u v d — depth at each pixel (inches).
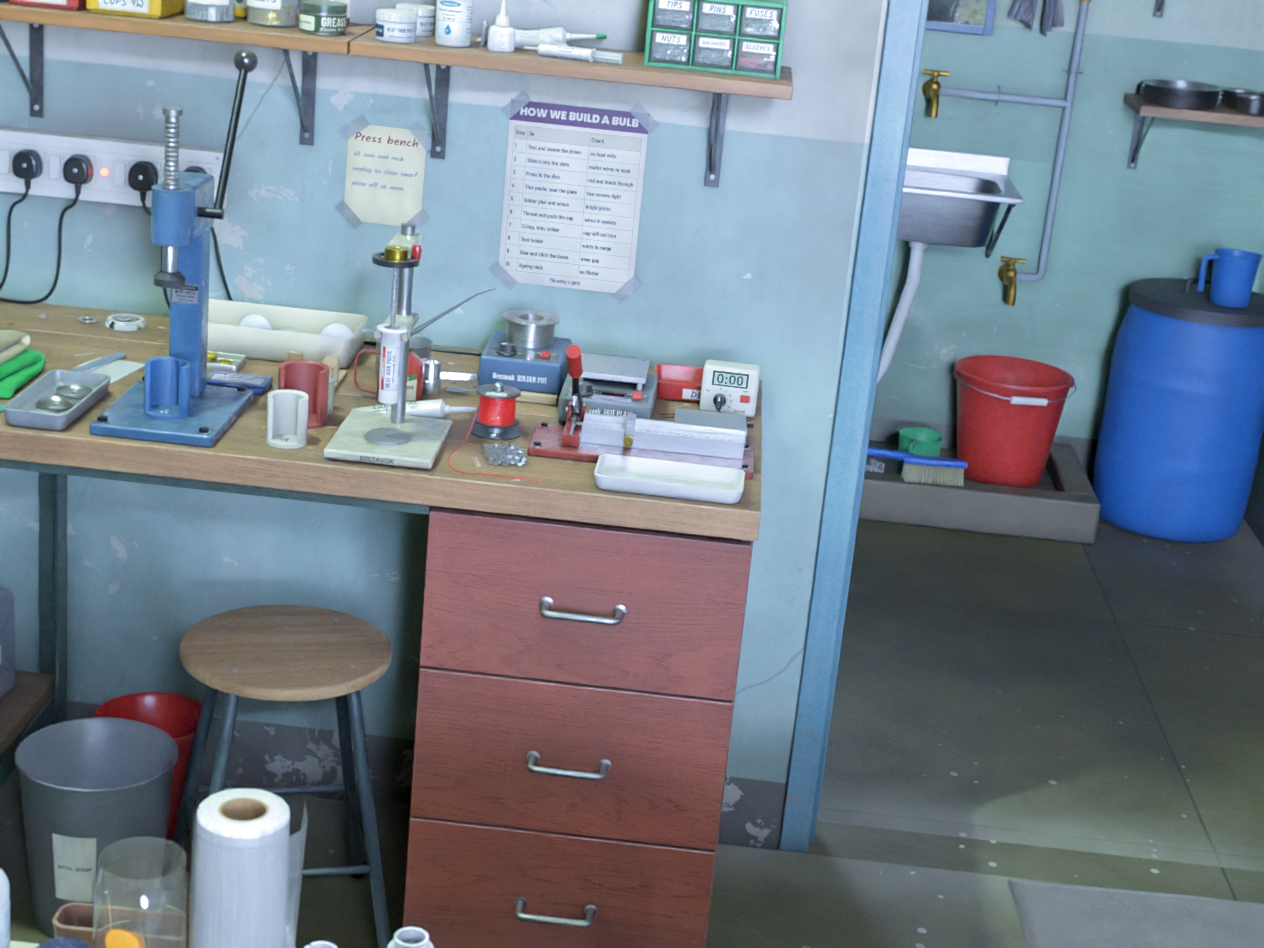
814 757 129.39
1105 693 161.05
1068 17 198.40
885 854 132.49
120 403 103.16
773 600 126.13
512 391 105.67
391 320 99.21
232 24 110.43
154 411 101.76
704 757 103.34
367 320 122.16
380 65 117.24
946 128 202.60
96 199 119.18
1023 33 199.17
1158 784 146.20
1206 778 147.89
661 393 114.72
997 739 150.97
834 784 141.45
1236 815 142.60
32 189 119.25
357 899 121.17
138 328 119.09
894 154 116.90
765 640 127.02
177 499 126.69
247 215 120.60
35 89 118.86
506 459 101.26
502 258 120.36
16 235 121.96
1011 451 199.96
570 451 102.95
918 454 198.49
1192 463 194.56
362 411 105.66
